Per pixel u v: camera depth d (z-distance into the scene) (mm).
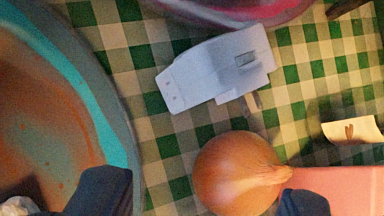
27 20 243
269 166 267
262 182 270
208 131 339
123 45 293
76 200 82
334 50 407
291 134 388
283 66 374
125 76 297
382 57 448
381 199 278
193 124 331
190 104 276
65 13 269
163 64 312
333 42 405
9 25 240
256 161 272
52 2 264
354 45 422
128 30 294
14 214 227
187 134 329
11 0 236
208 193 286
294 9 352
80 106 272
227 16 319
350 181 294
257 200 282
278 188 295
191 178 336
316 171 328
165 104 316
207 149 288
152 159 316
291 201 96
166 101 305
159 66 310
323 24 396
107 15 285
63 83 265
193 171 302
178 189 330
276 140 379
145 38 302
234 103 350
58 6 267
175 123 323
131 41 296
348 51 418
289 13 350
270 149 290
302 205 93
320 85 402
